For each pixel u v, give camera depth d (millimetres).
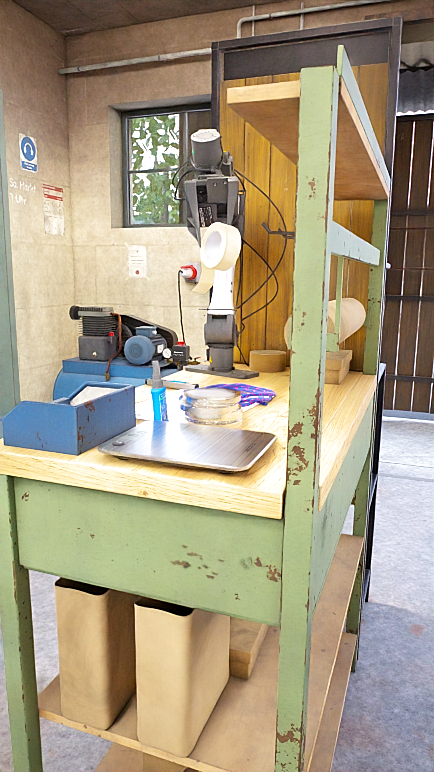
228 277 1396
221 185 1058
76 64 3458
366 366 1454
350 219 1465
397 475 3278
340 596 1250
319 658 1044
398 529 2574
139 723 838
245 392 1213
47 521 803
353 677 1612
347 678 1426
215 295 1393
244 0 2974
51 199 3458
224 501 678
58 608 851
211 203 1084
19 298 3260
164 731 826
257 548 693
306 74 558
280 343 1592
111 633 855
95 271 3683
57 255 3564
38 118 3285
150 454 727
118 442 769
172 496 703
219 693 936
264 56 1474
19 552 834
